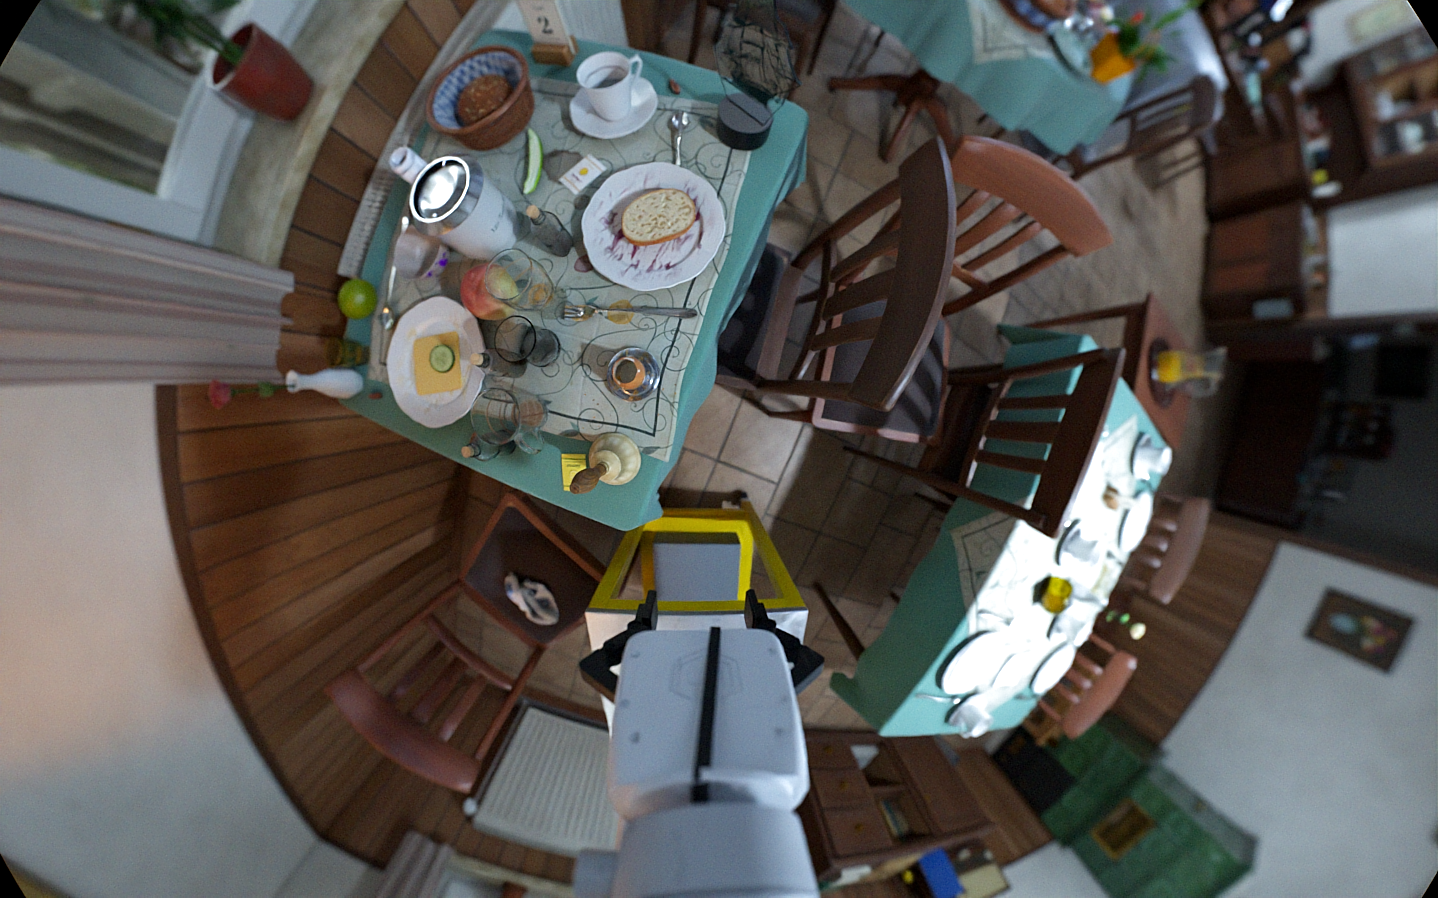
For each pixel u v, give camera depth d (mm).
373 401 397
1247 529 981
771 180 395
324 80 175
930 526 1395
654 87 343
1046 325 967
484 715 1194
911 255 335
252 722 284
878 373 350
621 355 426
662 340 431
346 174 298
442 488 981
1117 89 354
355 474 580
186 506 200
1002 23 319
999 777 1662
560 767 1061
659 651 165
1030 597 618
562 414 438
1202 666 1005
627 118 348
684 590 982
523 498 788
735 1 514
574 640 1346
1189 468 1699
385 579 757
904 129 895
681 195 364
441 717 1060
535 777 967
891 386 325
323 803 432
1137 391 598
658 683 142
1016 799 1441
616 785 92
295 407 381
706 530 1055
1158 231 1189
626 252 395
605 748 1248
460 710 548
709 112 361
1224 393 1618
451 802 759
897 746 1515
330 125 227
